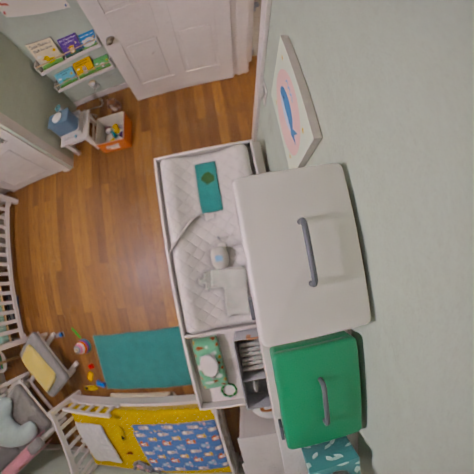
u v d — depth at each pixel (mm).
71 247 2237
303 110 583
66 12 1185
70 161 2240
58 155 2021
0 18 1159
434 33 166
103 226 2251
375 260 435
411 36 195
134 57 1726
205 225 1311
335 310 453
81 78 1872
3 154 1505
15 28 1204
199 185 1317
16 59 1283
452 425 218
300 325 451
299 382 516
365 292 455
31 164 1908
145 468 1705
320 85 501
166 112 2326
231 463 1712
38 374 1751
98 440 1704
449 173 222
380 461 416
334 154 525
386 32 232
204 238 1304
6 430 1589
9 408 1637
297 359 520
